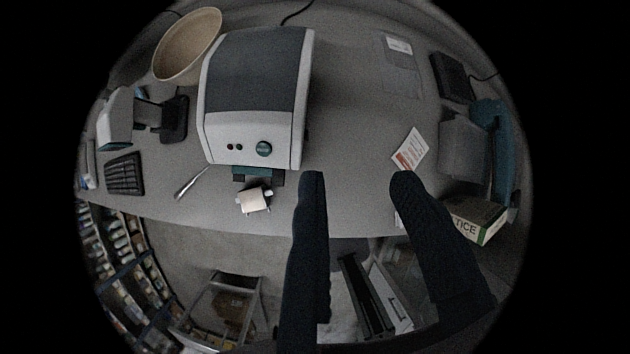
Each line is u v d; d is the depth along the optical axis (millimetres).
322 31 186
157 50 98
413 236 57
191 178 263
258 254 1348
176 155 249
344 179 266
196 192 271
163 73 132
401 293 780
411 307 637
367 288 697
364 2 135
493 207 150
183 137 231
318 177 72
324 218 52
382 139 246
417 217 56
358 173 263
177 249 1369
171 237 1326
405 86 214
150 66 174
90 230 465
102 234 694
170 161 251
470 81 182
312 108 233
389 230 295
